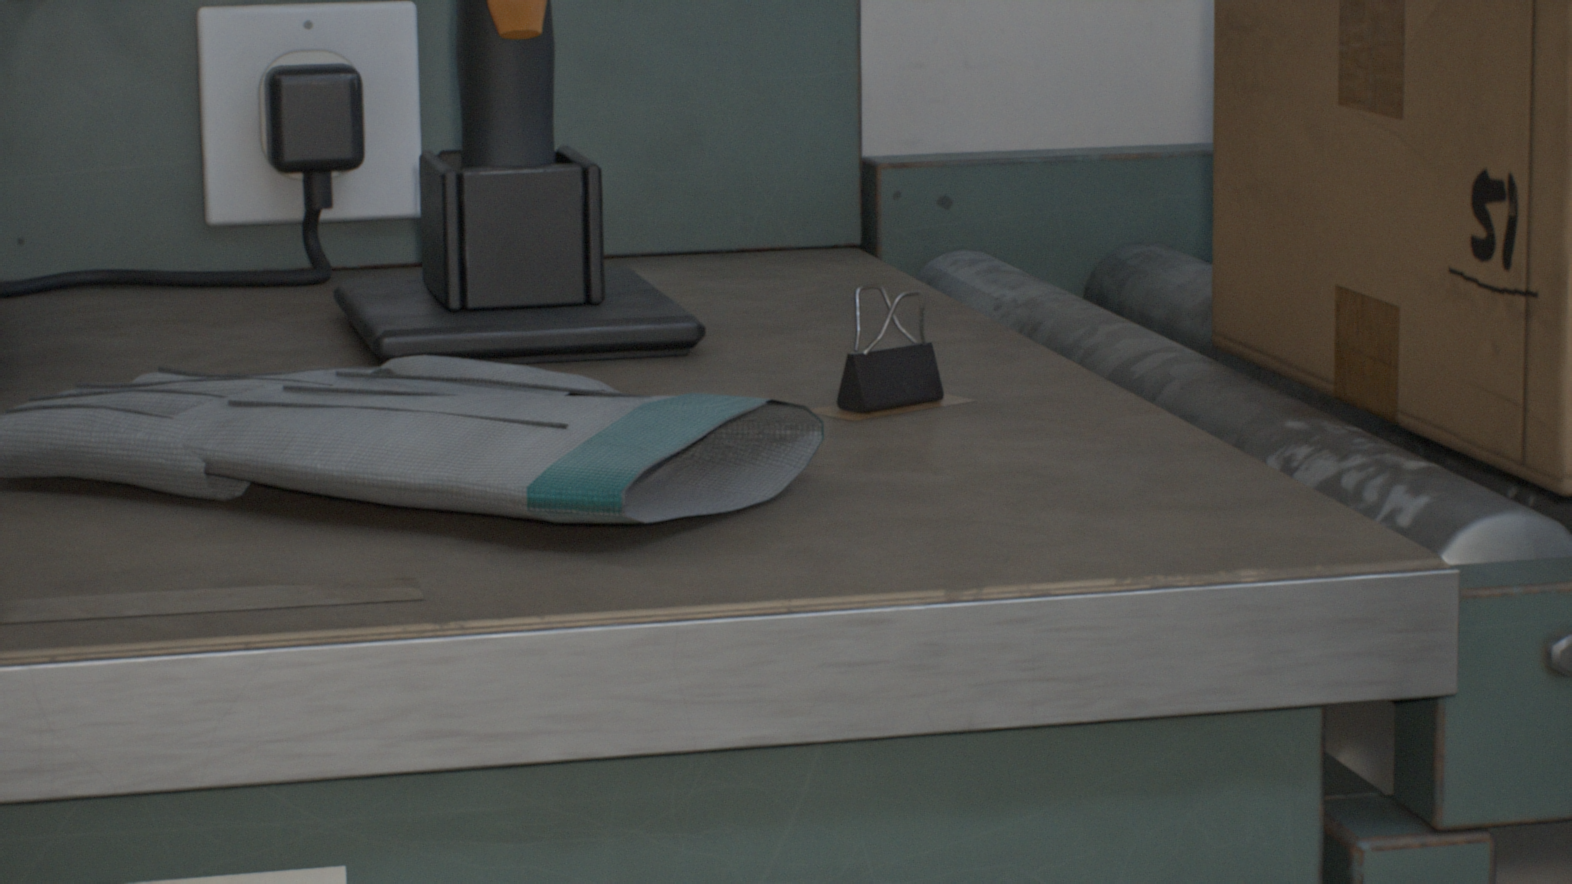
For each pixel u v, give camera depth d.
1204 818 0.908
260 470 0.954
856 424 1.081
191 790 0.849
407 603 0.861
